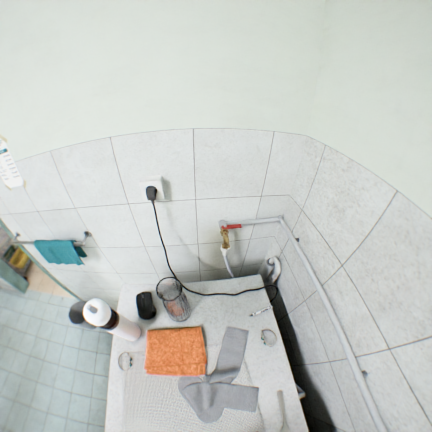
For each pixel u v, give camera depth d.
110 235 0.642
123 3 0.180
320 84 0.345
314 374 0.357
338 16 0.184
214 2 0.212
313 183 0.473
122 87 0.324
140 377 0.301
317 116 0.399
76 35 0.200
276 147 0.492
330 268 0.398
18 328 0.791
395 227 0.205
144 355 0.358
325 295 0.380
